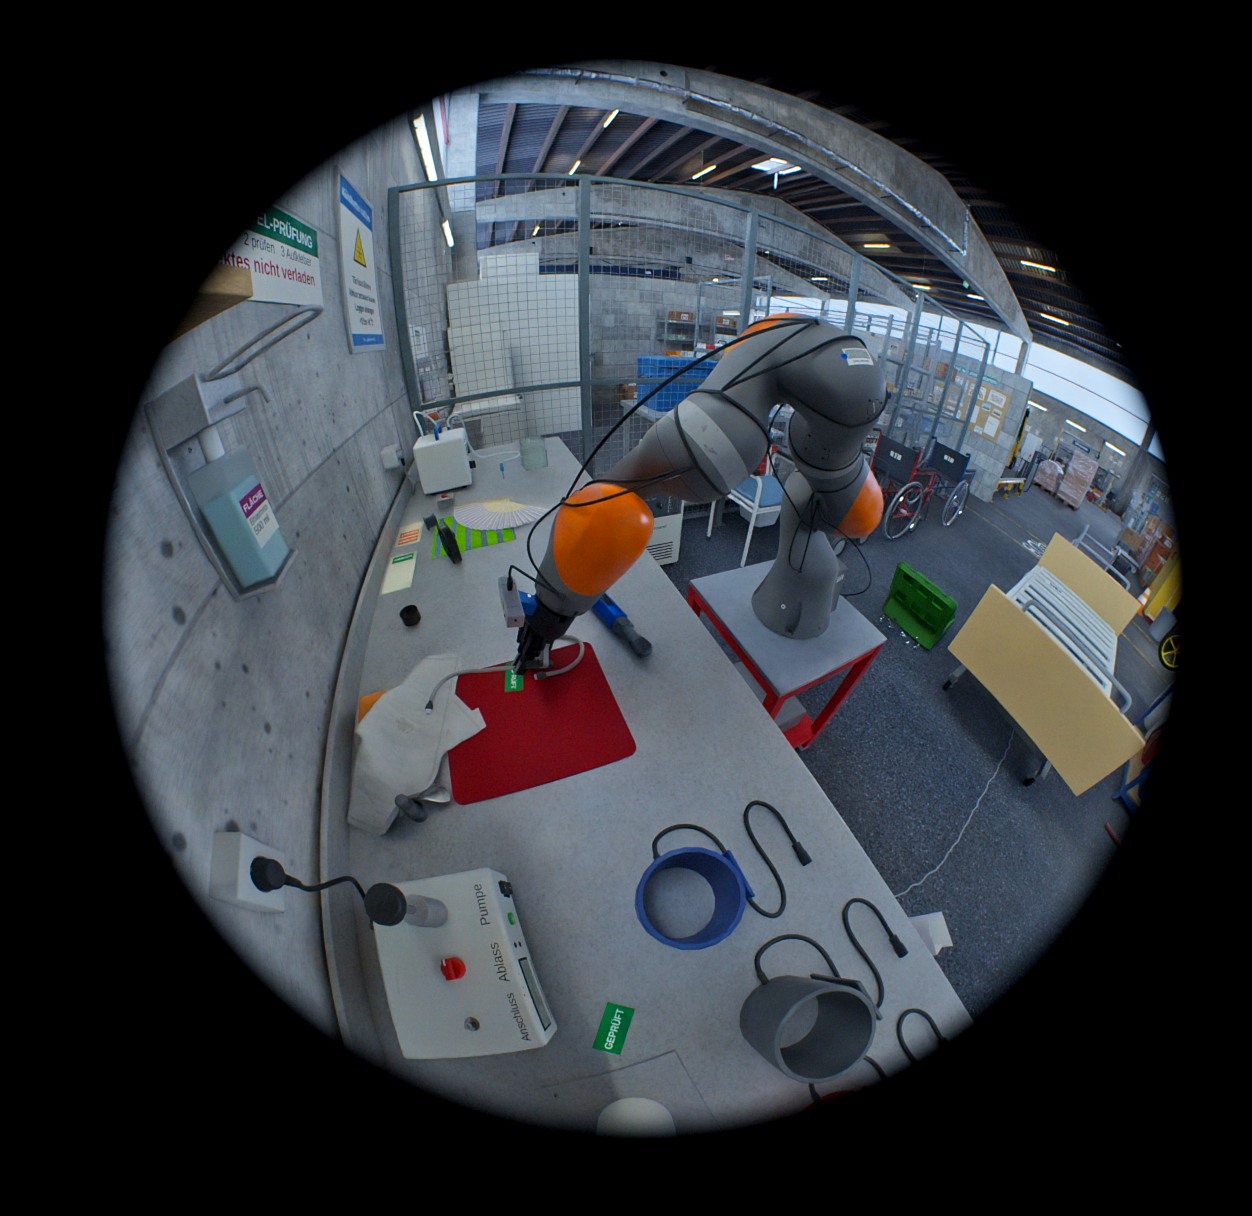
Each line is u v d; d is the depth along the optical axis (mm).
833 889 363
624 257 16453
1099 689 628
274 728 332
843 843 413
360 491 832
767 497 2177
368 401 911
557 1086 164
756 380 405
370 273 773
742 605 1011
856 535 725
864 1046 134
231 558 282
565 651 692
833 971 270
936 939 614
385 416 1098
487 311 3460
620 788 495
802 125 3245
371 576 776
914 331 2253
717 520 2841
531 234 13403
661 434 420
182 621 201
